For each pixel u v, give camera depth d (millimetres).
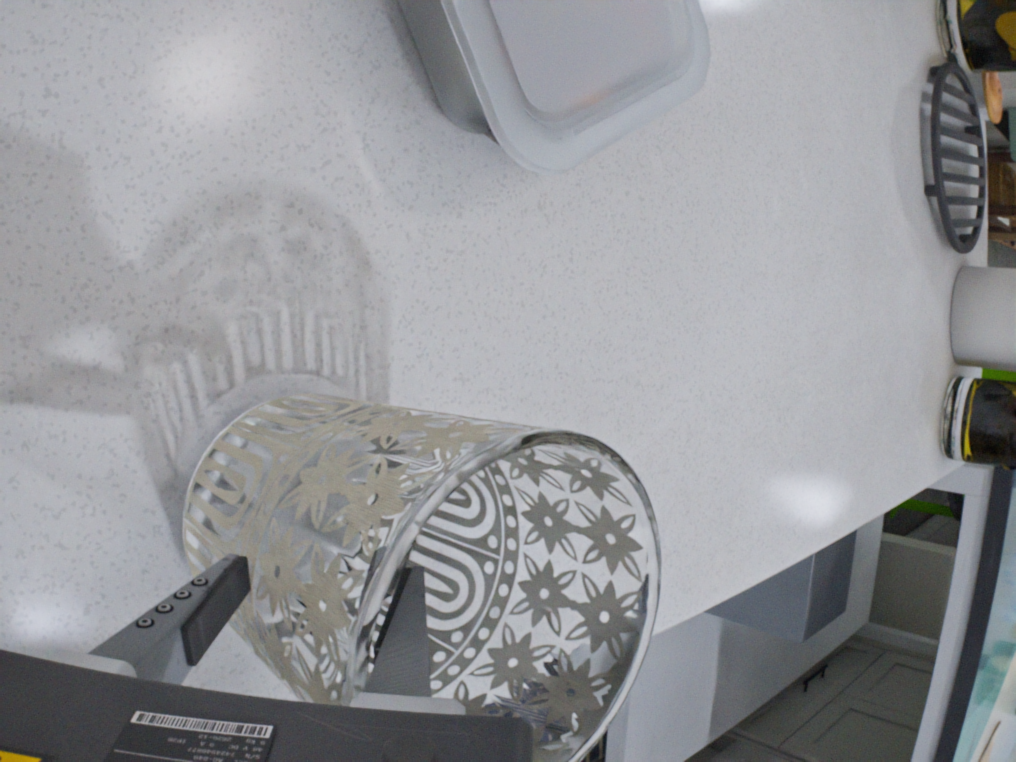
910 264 575
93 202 185
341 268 240
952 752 1016
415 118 252
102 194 187
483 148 273
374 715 87
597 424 330
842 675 2398
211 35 200
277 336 228
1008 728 1478
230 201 212
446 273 268
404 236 255
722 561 414
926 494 3488
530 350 299
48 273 179
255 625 163
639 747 1590
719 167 374
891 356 559
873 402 542
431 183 260
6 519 176
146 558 205
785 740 2035
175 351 206
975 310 645
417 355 264
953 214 656
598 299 322
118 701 84
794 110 423
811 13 434
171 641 125
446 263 268
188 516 200
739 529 422
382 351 254
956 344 669
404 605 140
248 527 169
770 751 2008
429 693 111
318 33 224
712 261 376
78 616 191
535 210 293
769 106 403
